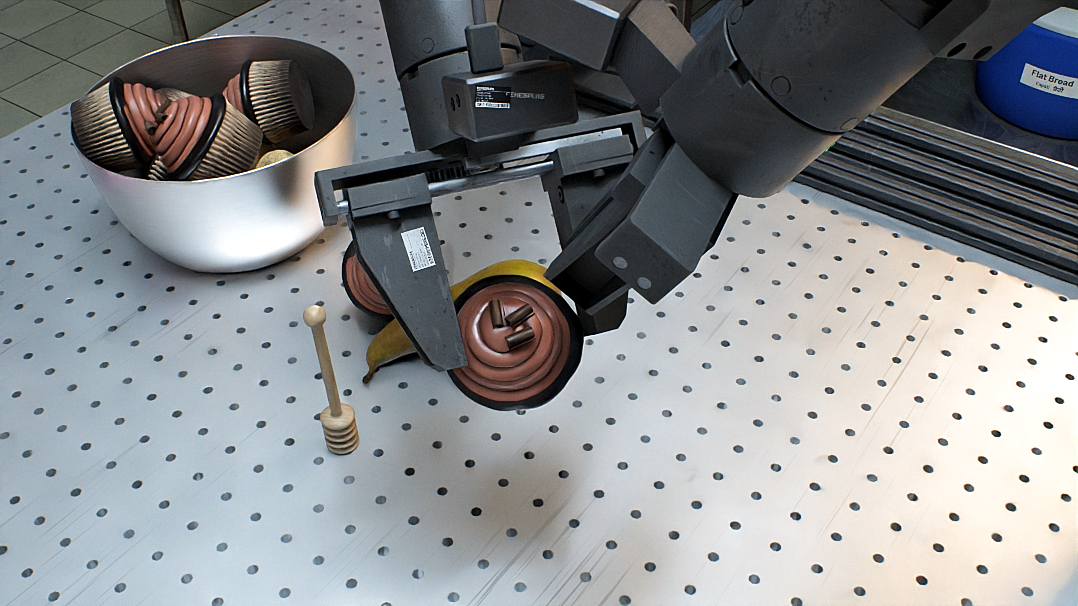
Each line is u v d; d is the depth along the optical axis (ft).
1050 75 6.137
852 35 0.990
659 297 1.080
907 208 2.580
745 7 1.071
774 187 1.172
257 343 2.284
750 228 2.579
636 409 2.129
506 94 1.245
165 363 2.239
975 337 2.278
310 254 2.517
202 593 1.808
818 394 2.155
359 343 2.282
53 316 2.356
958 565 1.836
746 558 1.855
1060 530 1.888
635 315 2.343
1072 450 2.032
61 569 1.845
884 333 2.291
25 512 1.940
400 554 1.868
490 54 1.286
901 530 1.895
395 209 1.442
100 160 2.307
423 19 1.457
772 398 2.161
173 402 2.153
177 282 2.443
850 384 2.175
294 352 2.262
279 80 2.485
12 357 2.256
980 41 0.969
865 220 2.600
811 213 2.624
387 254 1.455
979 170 2.716
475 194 2.696
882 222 2.594
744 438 2.067
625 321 2.328
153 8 9.064
